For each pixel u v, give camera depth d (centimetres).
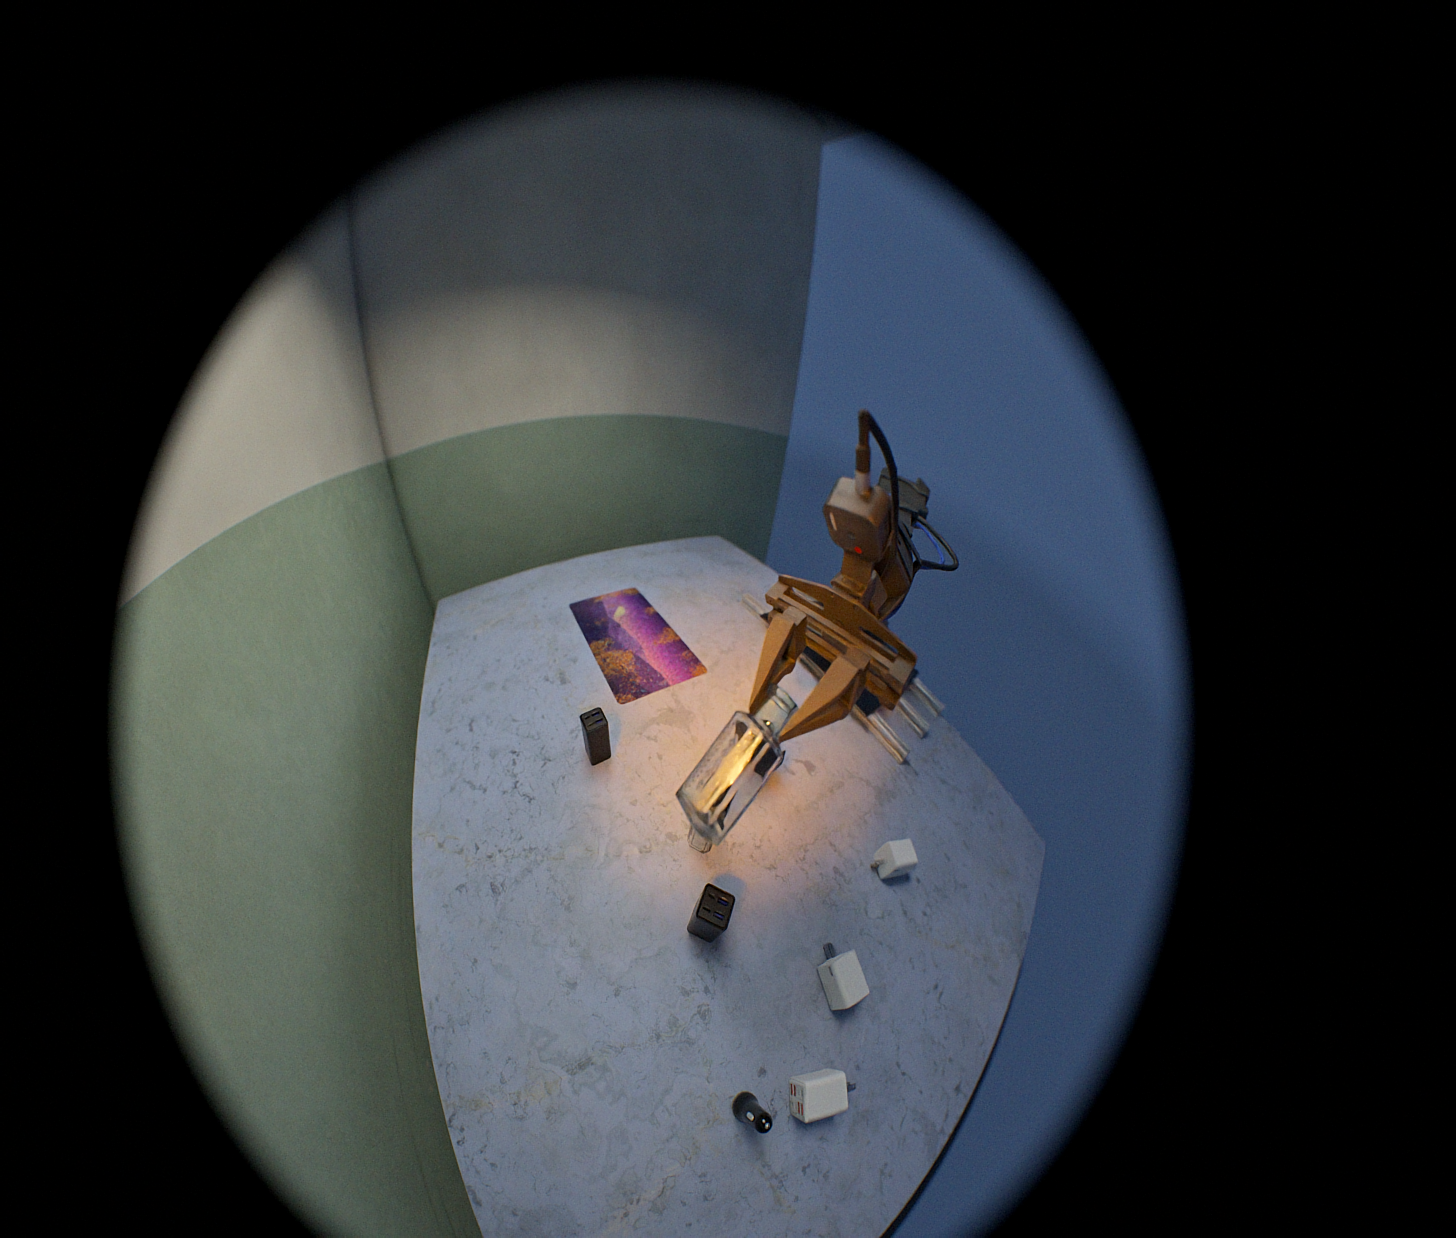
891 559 22.3
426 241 35.0
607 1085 24.7
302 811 26.3
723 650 73.8
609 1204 16.1
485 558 125.9
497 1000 29.2
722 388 124.6
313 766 30.9
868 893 38.0
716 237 68.7
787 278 88.6
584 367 94.7
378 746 53.8
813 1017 28.6
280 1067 9.1
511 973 31.5
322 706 35.9
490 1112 20.9
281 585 26.6
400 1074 24.0
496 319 67.1
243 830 15.5
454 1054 24.1
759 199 55.4
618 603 86.1
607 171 38.8
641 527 158.4
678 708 60.9
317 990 18.4
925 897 36.3
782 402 141.8
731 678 67.3
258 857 16.7
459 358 70.0
